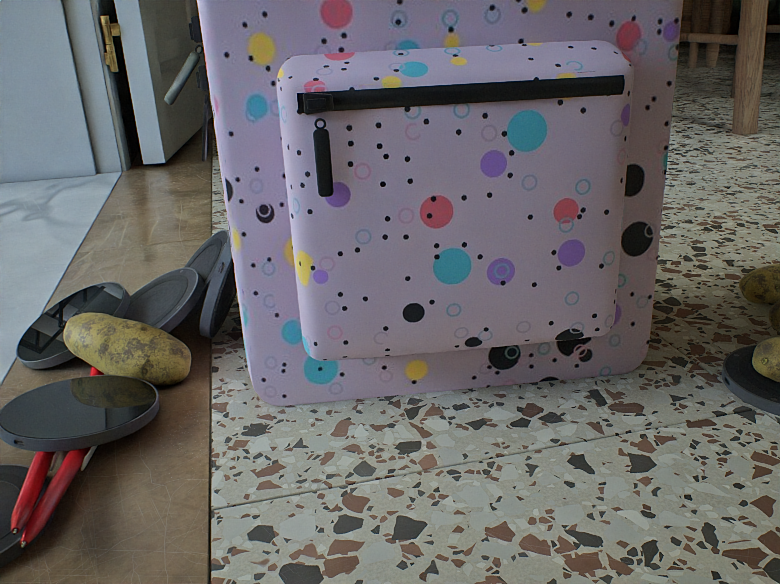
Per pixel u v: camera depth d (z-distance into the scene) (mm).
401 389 511
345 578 351
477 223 430
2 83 1189
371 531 381
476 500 401
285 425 482
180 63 1527
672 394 498
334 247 427
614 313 472
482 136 412
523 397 503
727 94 1917
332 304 441
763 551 356
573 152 422
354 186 414
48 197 1132
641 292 503
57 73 1203
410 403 502
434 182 418
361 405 502
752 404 480
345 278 435
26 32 1171
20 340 603
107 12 1363
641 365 539
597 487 407
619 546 363
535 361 513
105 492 422
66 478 412
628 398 496
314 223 421
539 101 410
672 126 1495
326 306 441
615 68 410
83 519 400
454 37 426
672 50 443
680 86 2123
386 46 424
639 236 487
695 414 473
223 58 416
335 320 445
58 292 736
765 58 2854
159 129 1290
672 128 1473
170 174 1257
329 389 503
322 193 409
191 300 583
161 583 353
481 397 505
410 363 502
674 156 1221
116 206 1060
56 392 497
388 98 397
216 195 1098
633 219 481
